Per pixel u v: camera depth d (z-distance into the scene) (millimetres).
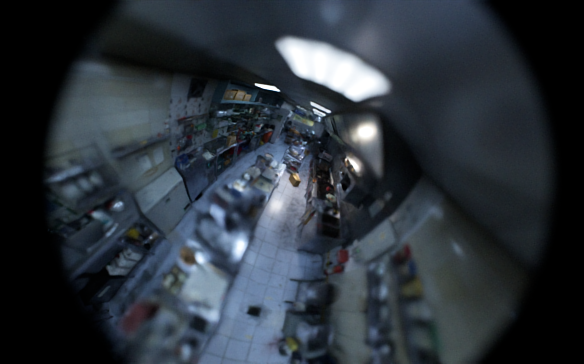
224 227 1017
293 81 943
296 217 2837
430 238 289
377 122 656
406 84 116
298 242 2232
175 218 779
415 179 782
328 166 4234
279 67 541
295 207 3117
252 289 872
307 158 6527
